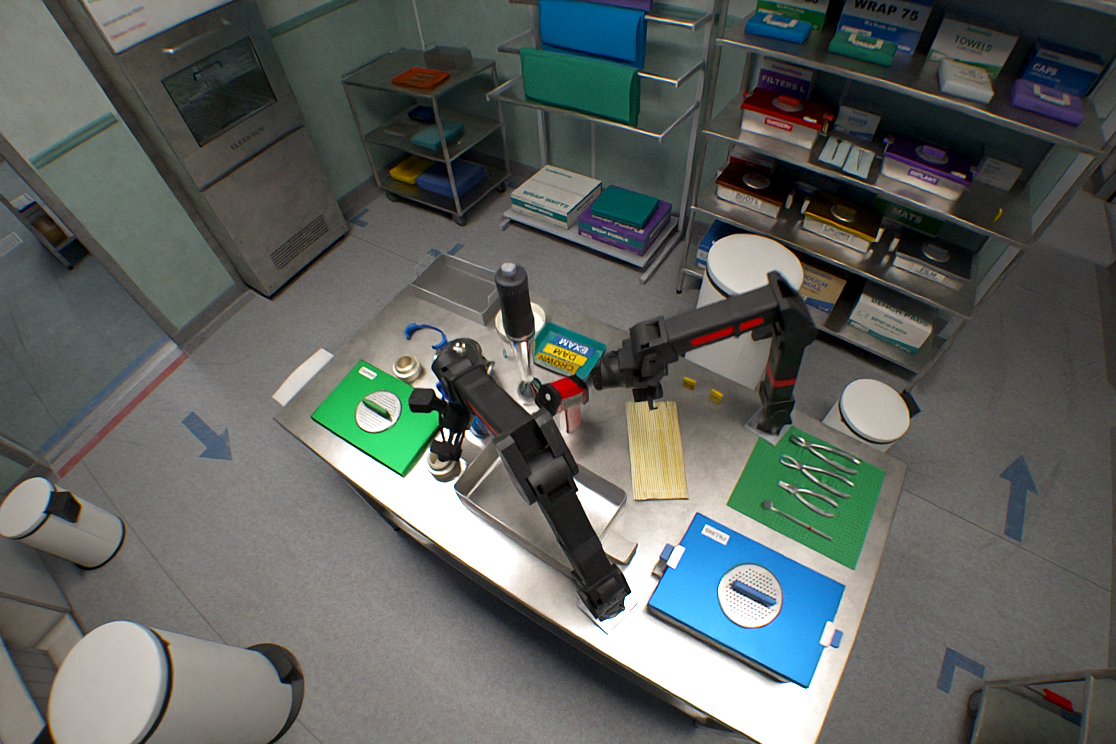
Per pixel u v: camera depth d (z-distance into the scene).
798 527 0.992
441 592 1.798
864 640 1.600
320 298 2.716
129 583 1.823
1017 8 1.290
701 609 0.835
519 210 2.824
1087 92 1.327
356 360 1.306
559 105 2.207
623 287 2.622
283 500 2.030
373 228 3.047
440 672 1.635
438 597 1.788
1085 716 0.964
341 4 2.405
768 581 0.848
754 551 0.886
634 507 1.045
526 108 2.796
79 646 1.058
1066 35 1.261
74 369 2.550
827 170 1.655
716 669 0.853
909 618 1.625
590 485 1.066
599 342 1.258
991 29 1.284
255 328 2.621
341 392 1.228
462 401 0.855
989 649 1.530
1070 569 1.651
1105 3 0.904
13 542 1.700
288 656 1.659
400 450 1.127
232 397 2.358
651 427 1.142
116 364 2.547
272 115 2.159
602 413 1.178
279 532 1.947
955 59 1.397
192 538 1.937
